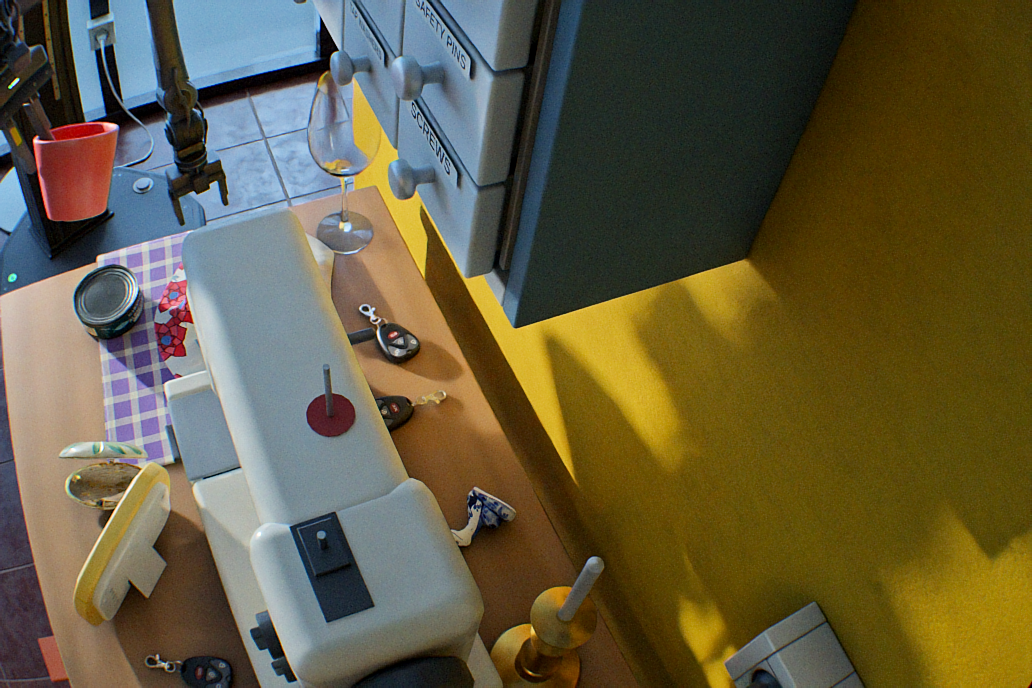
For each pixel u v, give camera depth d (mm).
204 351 632
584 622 609
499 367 989
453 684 467
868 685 491
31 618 1346
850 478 474
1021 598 344
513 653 729
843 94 394
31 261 1546
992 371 350
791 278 479
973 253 344
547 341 839
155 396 850
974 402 366
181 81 1402
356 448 527
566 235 410
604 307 708
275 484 505
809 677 497
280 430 527
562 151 360
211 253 604
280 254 611
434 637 471
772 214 478
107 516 761
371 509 504
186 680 670
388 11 440
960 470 384
